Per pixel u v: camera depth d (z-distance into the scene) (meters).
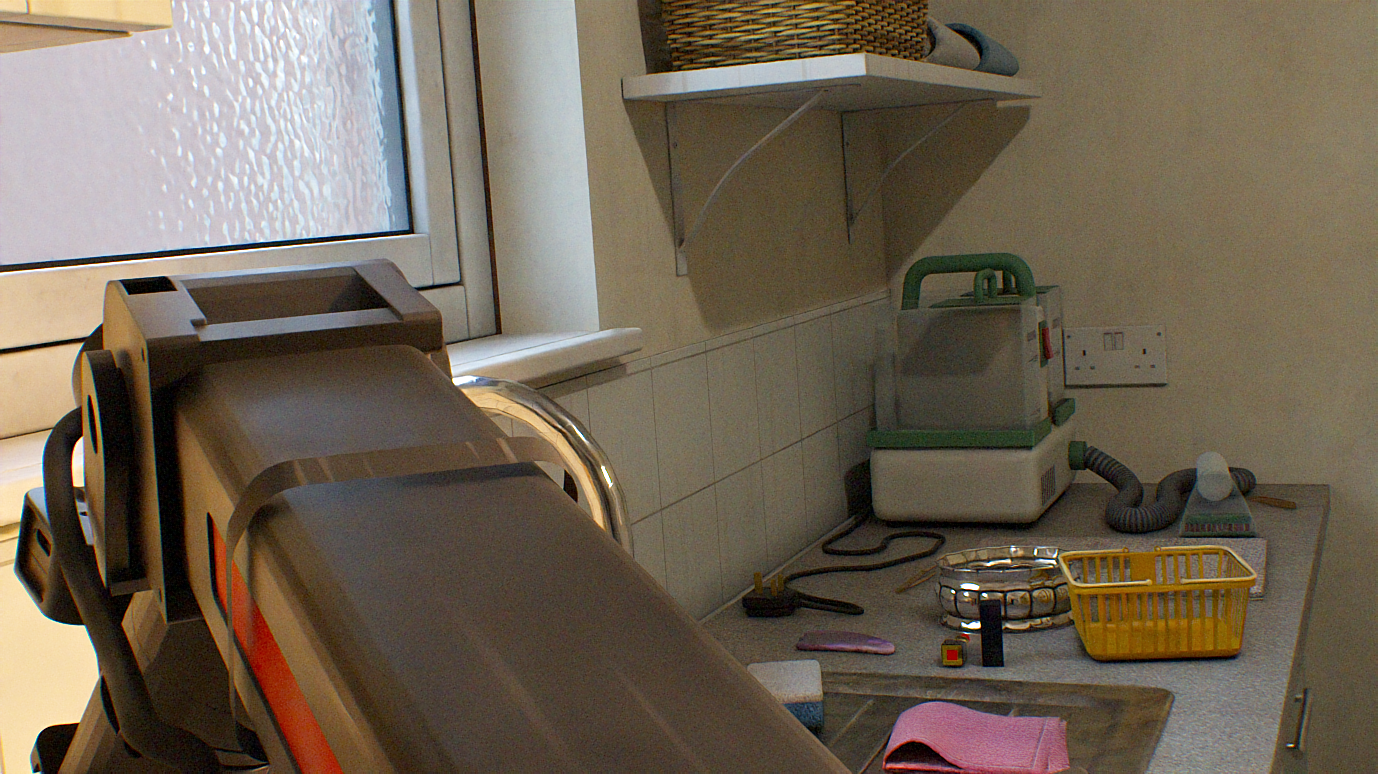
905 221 2.523
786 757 0.194
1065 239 2.431
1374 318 2.280
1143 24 2.348
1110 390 2.434
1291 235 2.308
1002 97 2.273
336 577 0.234
